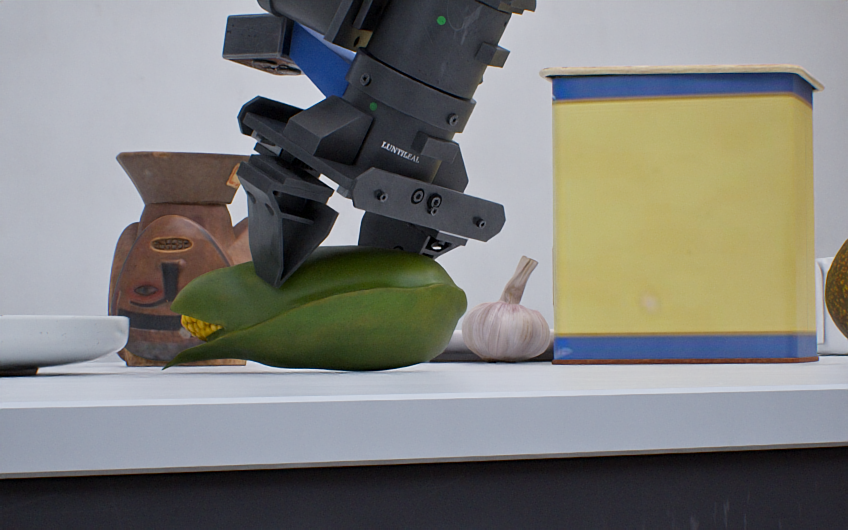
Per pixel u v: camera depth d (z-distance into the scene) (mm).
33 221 1883
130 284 1488
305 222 1125
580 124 1400
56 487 632
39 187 1886
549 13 2114
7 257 1872
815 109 2251
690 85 1381
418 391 711
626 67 1388
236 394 690
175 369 1335
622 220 1392
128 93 1923
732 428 734
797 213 1378
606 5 2143
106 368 1414
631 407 715
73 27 1903
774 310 1366
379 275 1135
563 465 714
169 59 1941
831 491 766
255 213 1125
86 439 626
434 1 1115
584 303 1398
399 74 1119
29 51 1885
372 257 1145
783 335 1364
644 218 1388
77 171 1901
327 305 1132
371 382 871
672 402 723
